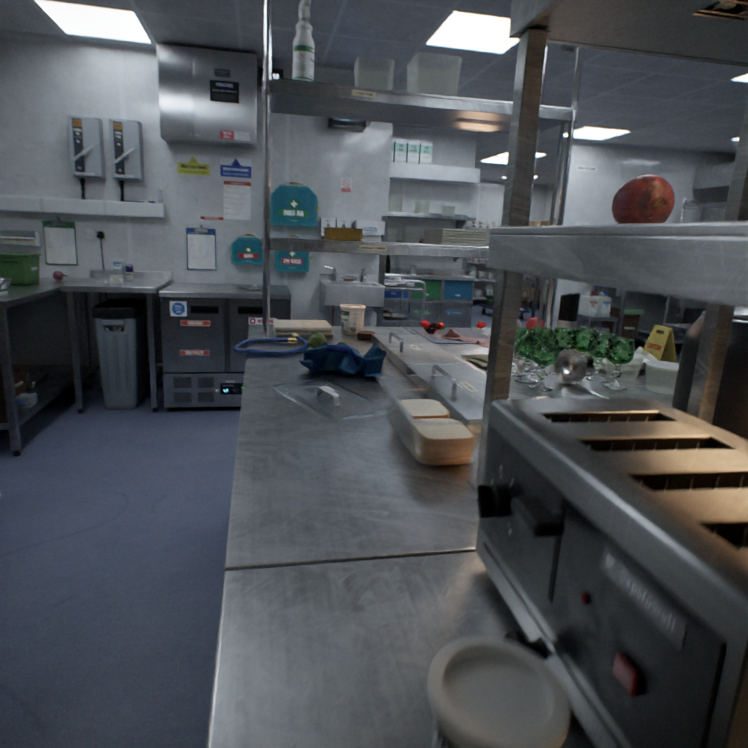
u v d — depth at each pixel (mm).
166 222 4200
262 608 584
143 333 4047
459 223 6467
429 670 349
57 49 3796
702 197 7137
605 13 673
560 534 444
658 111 5026
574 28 722
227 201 4250
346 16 3173
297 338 2059
